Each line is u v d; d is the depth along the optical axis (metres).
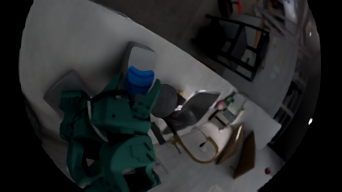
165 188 0.184
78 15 0.088
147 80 0.152
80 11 0.087
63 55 0.094
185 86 0.326
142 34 0.171
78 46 0.110
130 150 0.054
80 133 0.058
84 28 0.105
